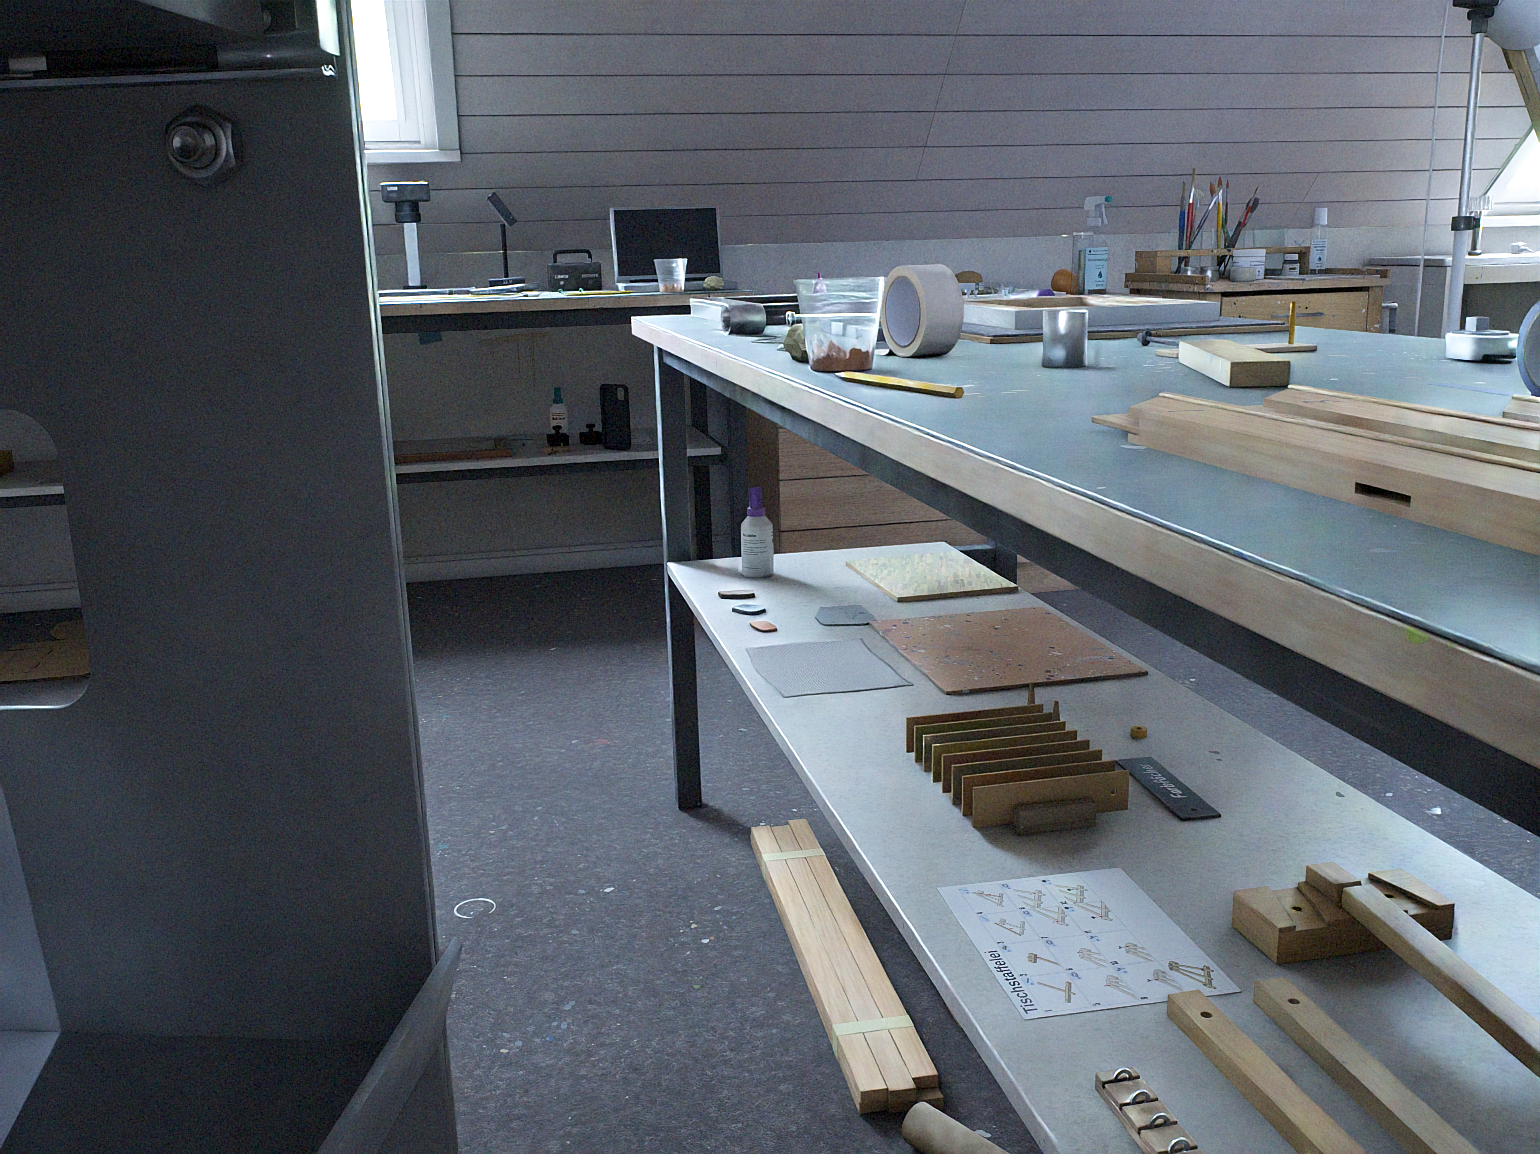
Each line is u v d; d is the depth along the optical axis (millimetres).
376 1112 280
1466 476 495
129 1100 316
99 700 323
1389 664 398
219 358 301
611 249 3826
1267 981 891
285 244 293
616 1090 1531
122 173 293
